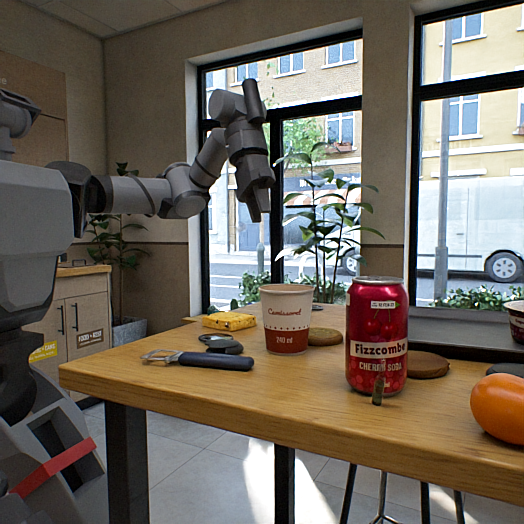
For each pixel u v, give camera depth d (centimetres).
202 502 179.7
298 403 44.1
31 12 286.9
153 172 324.3
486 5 226.1
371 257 251.1
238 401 44.7
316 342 65.1
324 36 268.0
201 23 293.6
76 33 317.5
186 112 306.4
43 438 80.9
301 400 44.8
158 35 311.8
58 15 300.2
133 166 333.4
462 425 38.9
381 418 40.5
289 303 58.8
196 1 283.2
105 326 276.6
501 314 78.7
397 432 37.7
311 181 218.8
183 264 317.8
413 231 252.6
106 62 338.1
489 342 65.3
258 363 57.2
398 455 36.4
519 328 63.4
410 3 230.2
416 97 245.9
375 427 38.6
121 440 56.8
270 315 60.1
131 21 309.8
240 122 91.4
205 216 324.2
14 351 78.5
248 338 70.2
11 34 275.8
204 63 310.3
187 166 112.0
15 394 79.6
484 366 55.2
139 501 59.0
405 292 45.2
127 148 334.9
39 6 287.4
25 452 71.7
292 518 105.7
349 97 264.2
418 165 250.3
